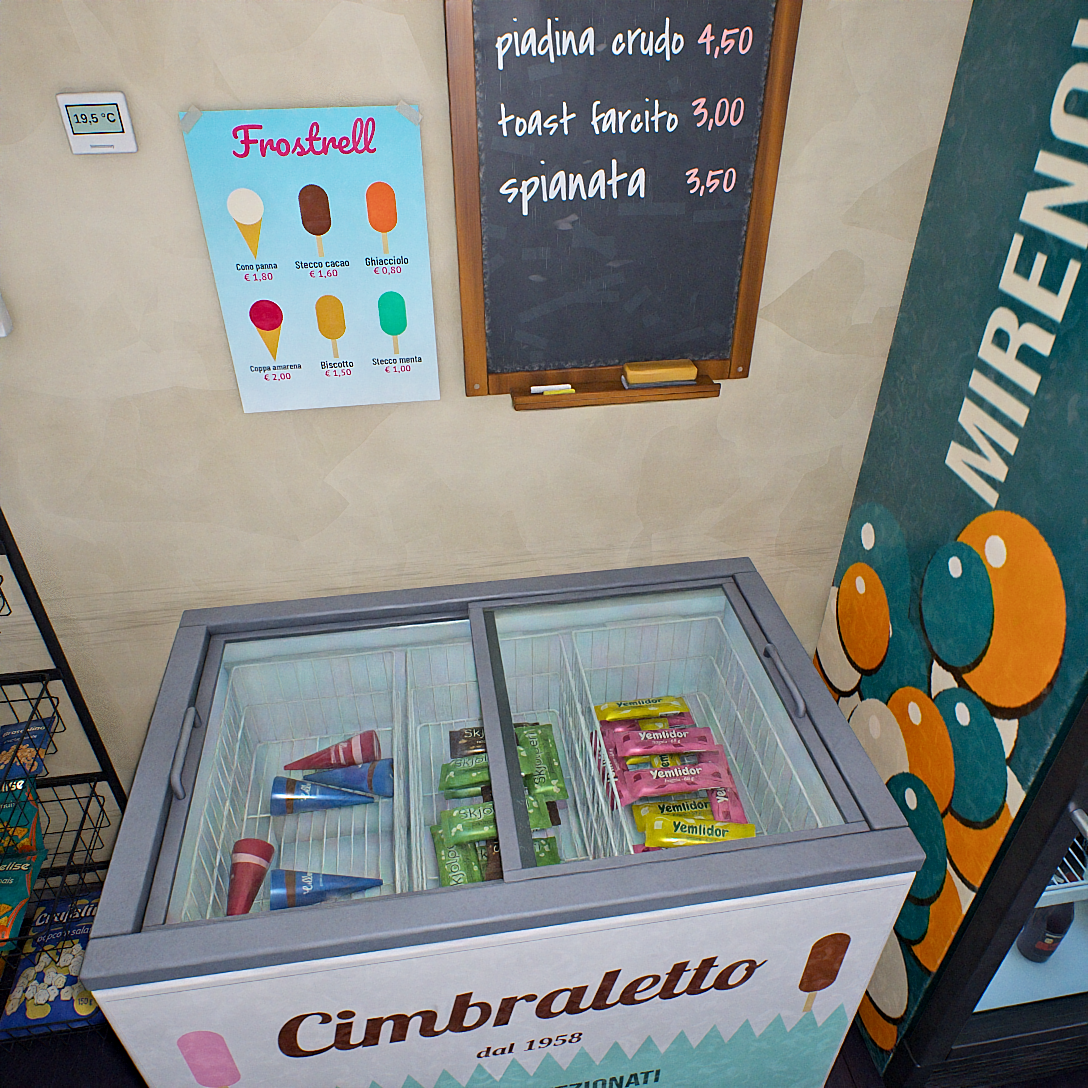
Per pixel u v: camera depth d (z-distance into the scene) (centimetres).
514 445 142.9
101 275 117.6
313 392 131.0
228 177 112.1
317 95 109.3
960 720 126.6
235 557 147.0
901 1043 152.6
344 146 112.1
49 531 138.7
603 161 116.9
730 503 156.7
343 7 104.3
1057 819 108.0
